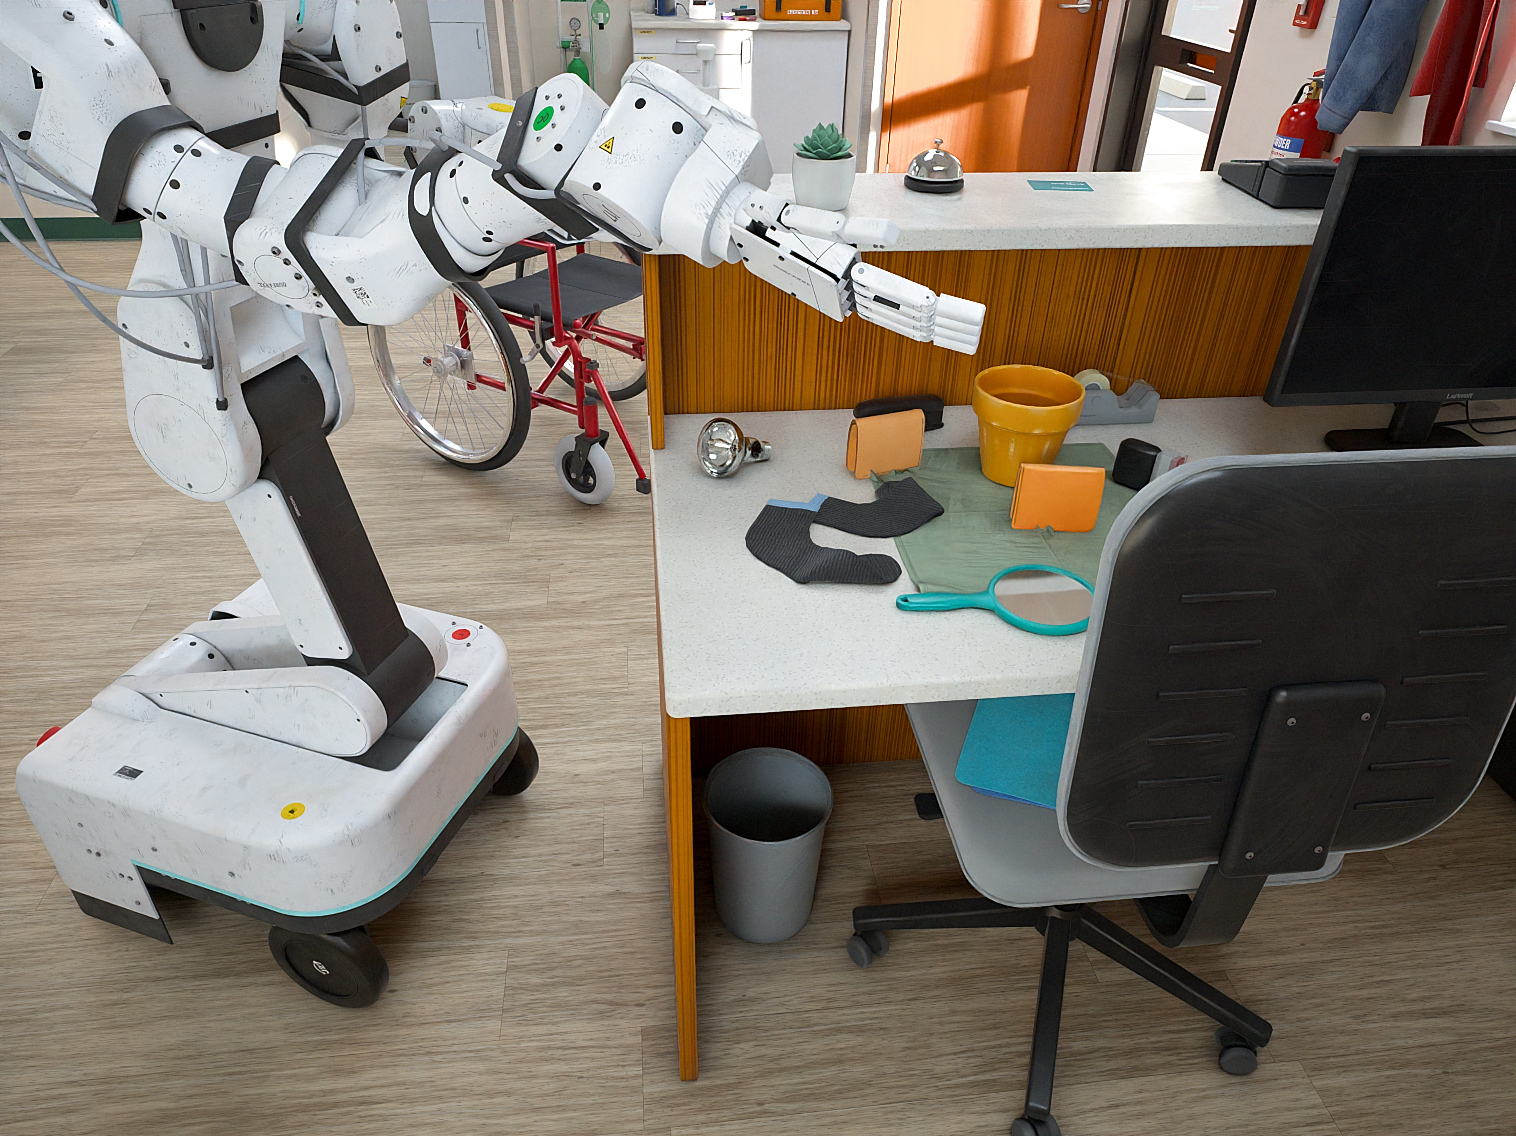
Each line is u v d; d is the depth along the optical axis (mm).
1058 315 1516
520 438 2701
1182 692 901
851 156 1326
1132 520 831
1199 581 850
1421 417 1441
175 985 1537
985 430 1330
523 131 727
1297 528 837
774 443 1454
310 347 1252
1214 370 1599
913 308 636
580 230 776
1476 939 1654
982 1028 1506
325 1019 1496
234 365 1140
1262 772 938
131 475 2841
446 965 1575
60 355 3539
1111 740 924
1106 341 1549
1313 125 3095
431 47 6969
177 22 943
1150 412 1523
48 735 1469
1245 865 993
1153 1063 1466
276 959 1487
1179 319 1543
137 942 1598
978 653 1060
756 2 5158
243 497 1260
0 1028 1474
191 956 1579
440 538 2601
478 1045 1468
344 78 1194
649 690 2125
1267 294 1537
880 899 1695
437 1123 1374
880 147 4831
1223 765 950
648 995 1539
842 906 1682
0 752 1936
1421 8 2723
